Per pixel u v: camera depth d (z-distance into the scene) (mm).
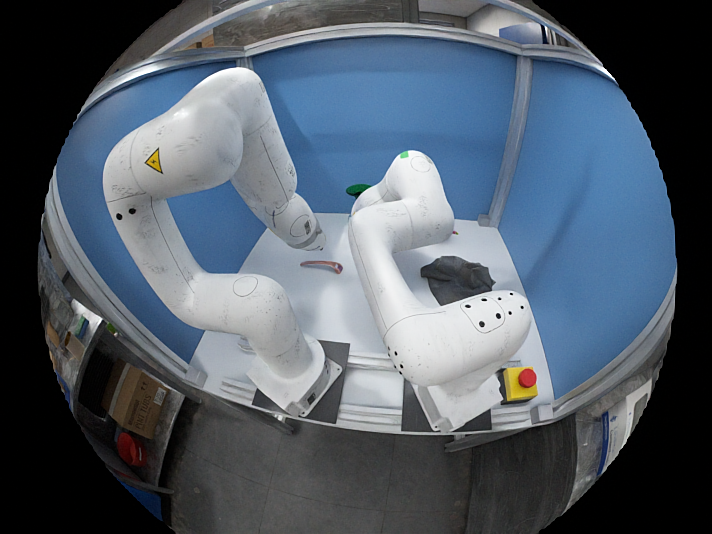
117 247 310
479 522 507
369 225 315
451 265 705
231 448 1009
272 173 272
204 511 674
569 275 412
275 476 918
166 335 443
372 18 472
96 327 557
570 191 397
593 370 287
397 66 546
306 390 370
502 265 701
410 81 573
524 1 418
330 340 560
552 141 435
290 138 754
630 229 221
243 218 754
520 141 595
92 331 542
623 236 242
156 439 817
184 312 259
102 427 663
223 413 1158
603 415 285
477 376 275
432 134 683
